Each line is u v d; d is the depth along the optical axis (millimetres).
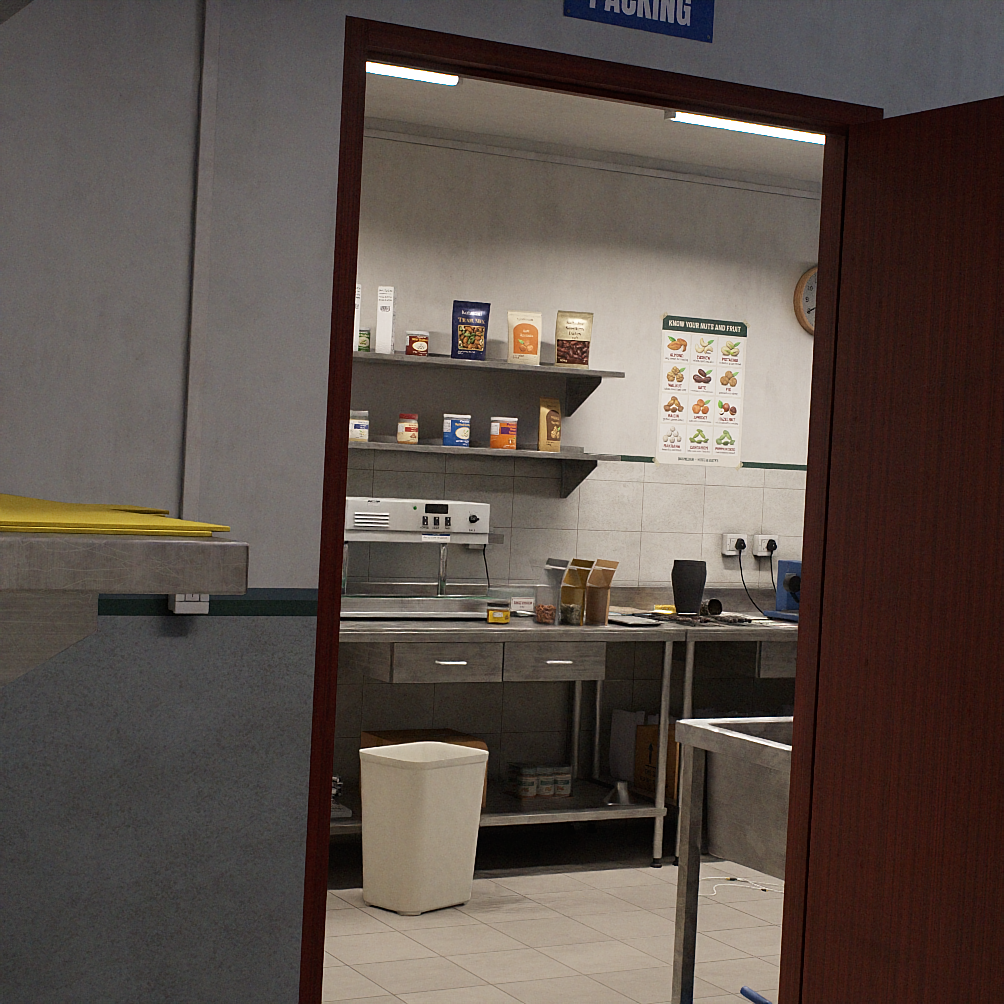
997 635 3024
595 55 3124
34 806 2725
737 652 7097
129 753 2790
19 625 805
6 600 802
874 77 3410
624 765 7365
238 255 2838
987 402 3059
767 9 3289
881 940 3235
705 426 7648
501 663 6445
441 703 7121
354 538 6431
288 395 2887
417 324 7002
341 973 5227
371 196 6888
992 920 3014
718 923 6023
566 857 6915
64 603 814
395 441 6969
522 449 7231
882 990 3229
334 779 6687
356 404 6896
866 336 3316
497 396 7179
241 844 2882
